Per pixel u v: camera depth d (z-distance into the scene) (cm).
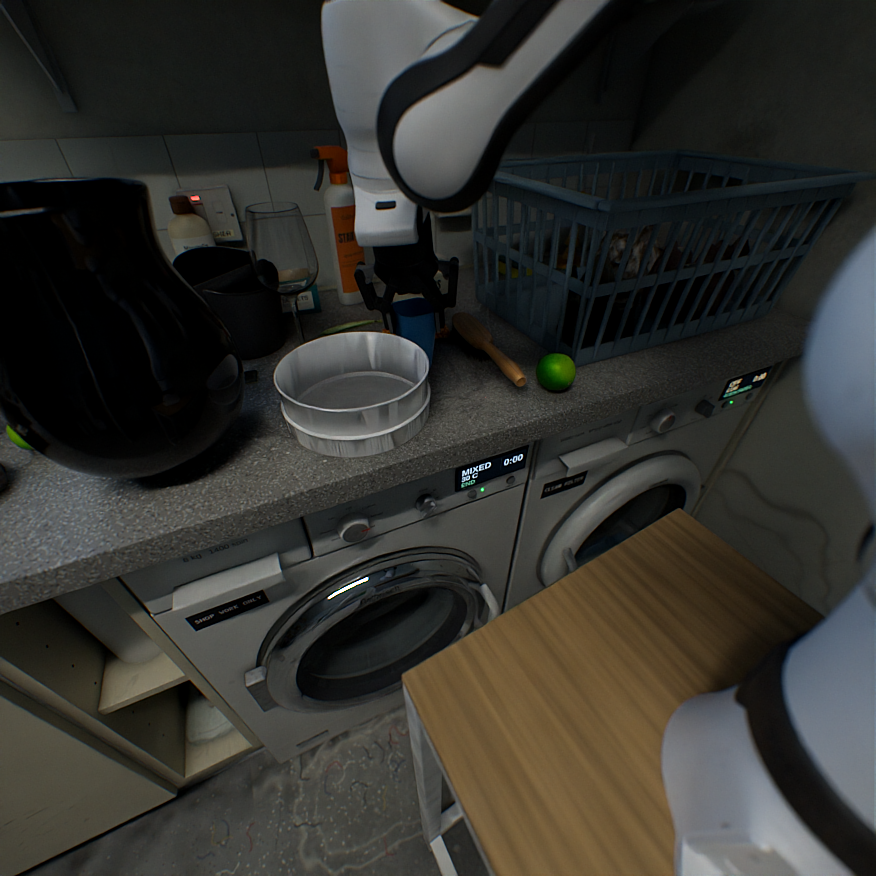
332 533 60.3
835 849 19.7
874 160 68.4
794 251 72.6
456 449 54.1
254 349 69.4
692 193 53.2
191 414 41.5
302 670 75.0
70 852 90.8
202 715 92.5
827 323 13.3
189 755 90.0
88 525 43.7
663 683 35.7
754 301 83.9
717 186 90.9
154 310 38.0
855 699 18.0
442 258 93.5
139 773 75.3
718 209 58.1
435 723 33.5
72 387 35.4
